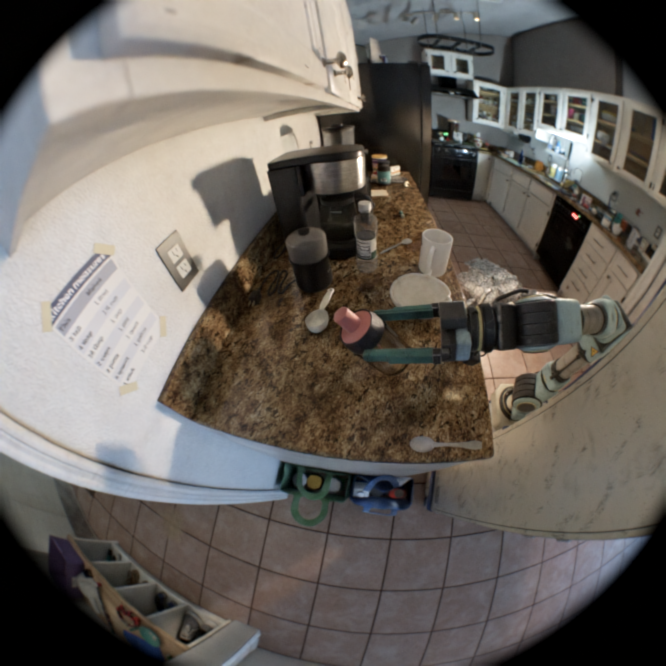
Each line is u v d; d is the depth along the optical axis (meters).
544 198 1.554
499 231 2.427
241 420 0.405
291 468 0.986
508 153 2.384
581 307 0.220
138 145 0.201
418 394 0.402
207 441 0.472
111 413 0.234
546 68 0.818
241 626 0.337
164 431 0.344
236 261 0.610
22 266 0.094
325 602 0.516
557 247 1.509
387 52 1.899
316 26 0.149
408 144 1.268
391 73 0.889
